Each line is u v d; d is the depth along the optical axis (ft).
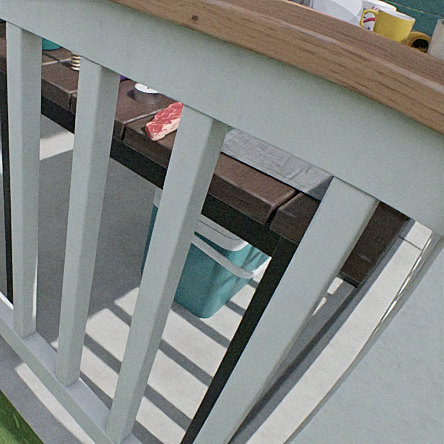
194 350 3.747
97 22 1.325
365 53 0.763
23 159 1.990
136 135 1.721
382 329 1.019
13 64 1.752
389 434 0.982
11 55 1.739
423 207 0.846
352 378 1.019
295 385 3.566
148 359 1.902
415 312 0.848
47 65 2.160
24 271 2.447
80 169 1.681
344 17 2.396
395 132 0.840
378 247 1.273
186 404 3.347
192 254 3.741
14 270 2.511
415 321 0.854
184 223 1.400
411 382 0.899
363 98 0.864
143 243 4.778
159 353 3.686
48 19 1.483
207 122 1.180
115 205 5.281
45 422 3.123
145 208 5.297
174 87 1.205
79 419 2.589
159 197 3.745
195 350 3.749
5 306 3.026
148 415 3.246
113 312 3.976
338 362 3.783
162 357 3.658
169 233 1.447
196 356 3.702
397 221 1.396
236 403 1.515
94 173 1.672
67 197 5.307
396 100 0.749
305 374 3.660
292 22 0.857
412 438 0.938
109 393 3.354
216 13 0.951
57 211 5.066
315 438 1.172
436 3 4.741
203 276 3.754
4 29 2.560
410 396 0.910
